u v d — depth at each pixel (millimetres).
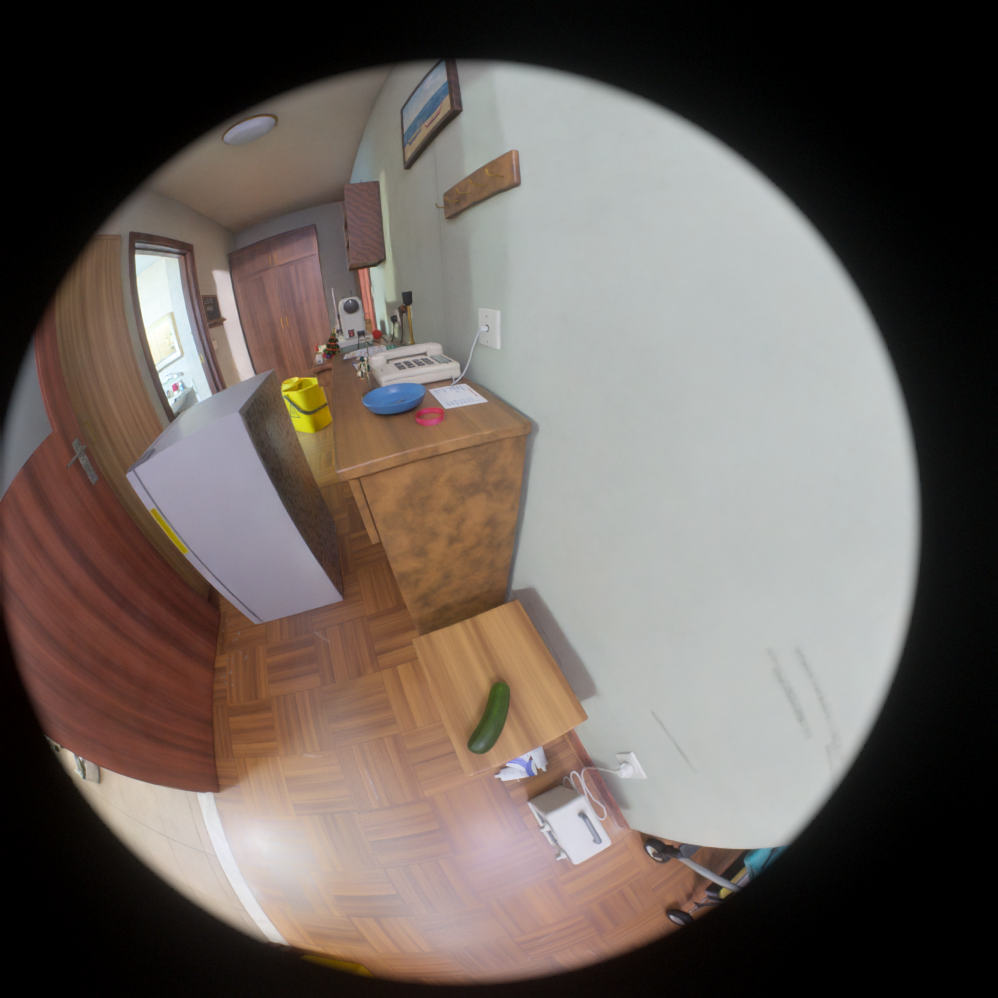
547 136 101
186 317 1161
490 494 546
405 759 694
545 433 471
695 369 182
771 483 142
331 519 1356
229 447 552
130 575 523
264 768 600
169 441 491
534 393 458
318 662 930
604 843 302
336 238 2046
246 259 1515
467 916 232
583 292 262
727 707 197
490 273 411
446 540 587
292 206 1369
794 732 80
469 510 553
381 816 542
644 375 245
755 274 68
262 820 436
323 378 1156
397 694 856
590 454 382
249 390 643
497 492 549
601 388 315
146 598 582
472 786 625
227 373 1776
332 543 1229
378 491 444
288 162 536
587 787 572
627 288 204
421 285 745
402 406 465
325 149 543
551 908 222
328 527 1245
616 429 318
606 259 203
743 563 187
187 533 627
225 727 679
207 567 745
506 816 540
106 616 358
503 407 497
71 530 259
